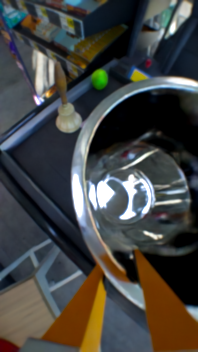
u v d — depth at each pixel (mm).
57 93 346
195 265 108
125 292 65
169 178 231
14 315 242
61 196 294
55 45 518
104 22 352
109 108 99
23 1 354
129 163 283
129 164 288
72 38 515
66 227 277
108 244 84
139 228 238
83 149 88
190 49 350
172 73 406
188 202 188
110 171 312
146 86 106
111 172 312
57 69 198
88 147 90
